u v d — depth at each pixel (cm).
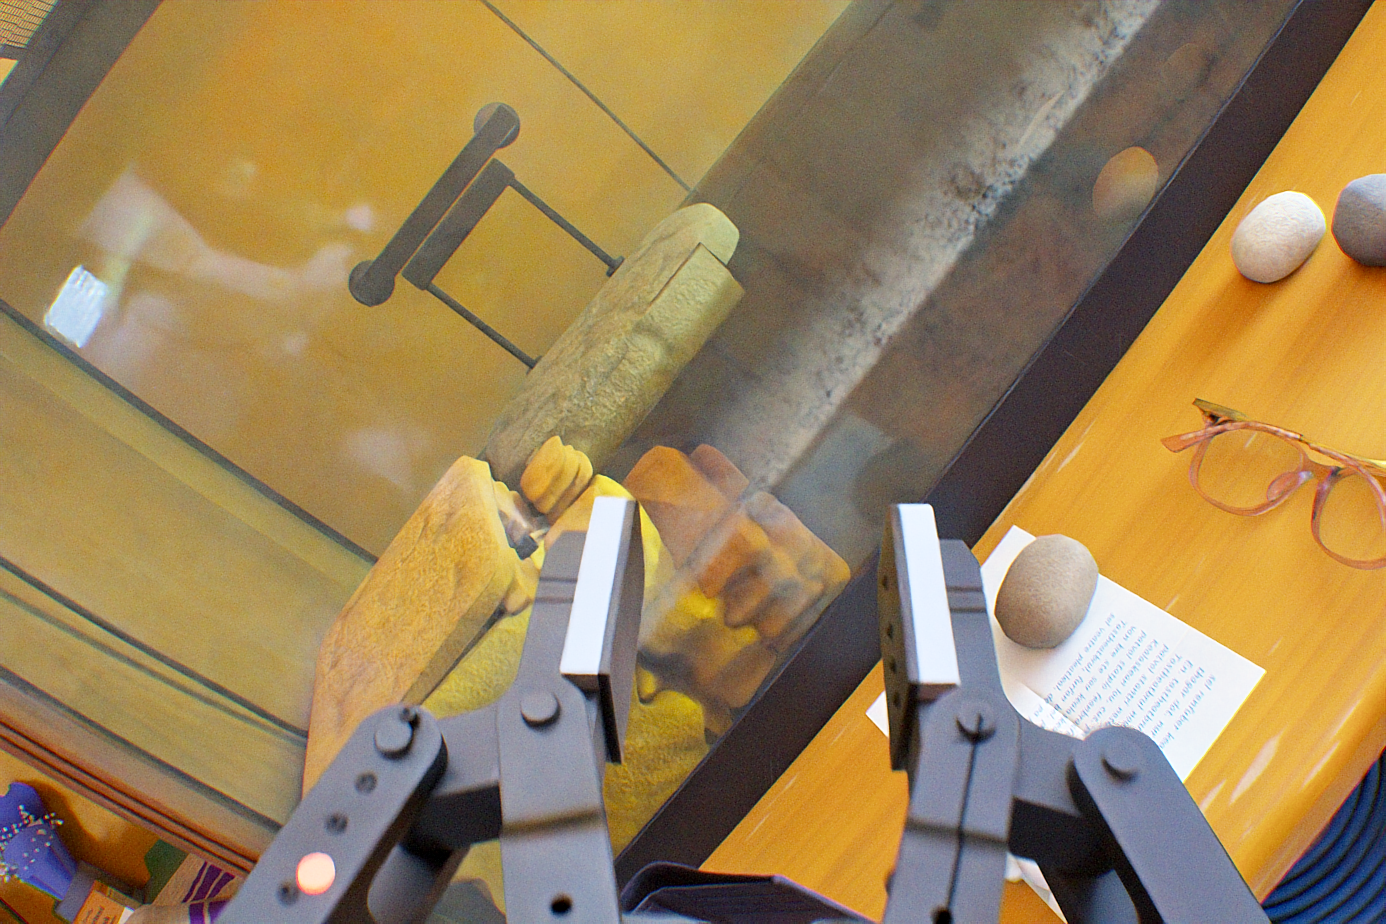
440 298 83.5
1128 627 43.3
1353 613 35.0
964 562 15.5
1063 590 44.8
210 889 87.5
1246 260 47.6
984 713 12.6
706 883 40.7
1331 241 46.2
